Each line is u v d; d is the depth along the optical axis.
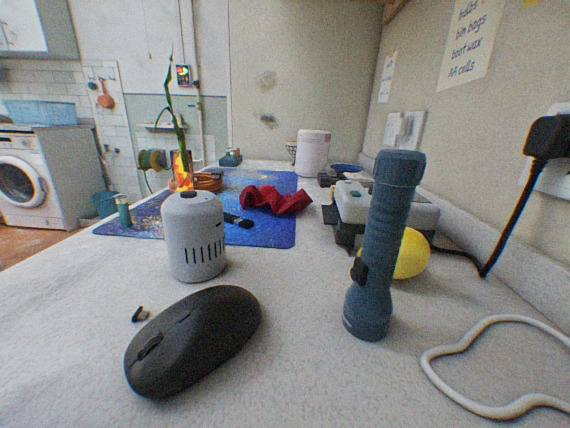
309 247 0.328
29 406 0.141
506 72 0.296
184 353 0.149
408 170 0.143
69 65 2.131
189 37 1.975
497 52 0.312
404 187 0.150
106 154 2.408
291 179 0.681
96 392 0.150
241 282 0.254
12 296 0.223
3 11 1.764
